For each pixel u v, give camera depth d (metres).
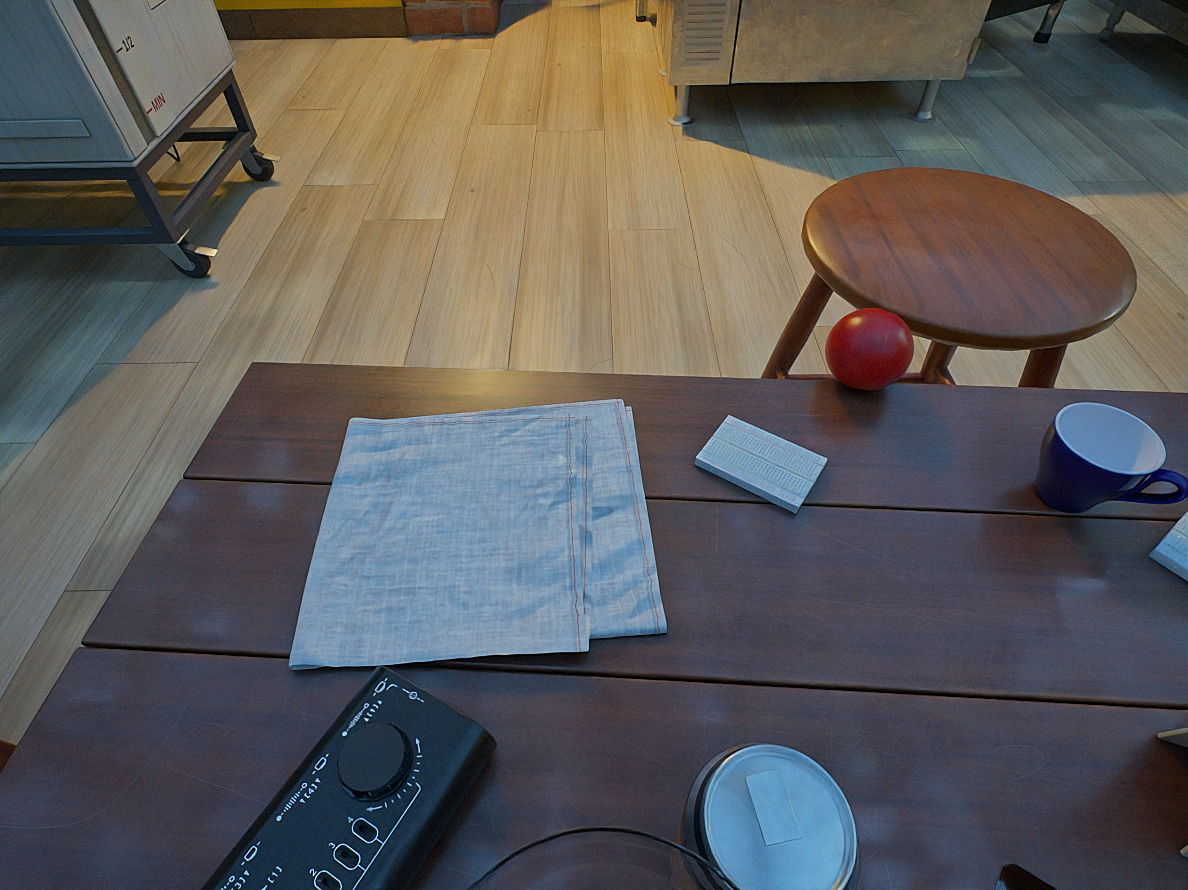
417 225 1.607
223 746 0.373
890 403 0.547
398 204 1.675
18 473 1.099
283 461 0.513
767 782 0.252
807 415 0.539
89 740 0.376
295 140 1.930
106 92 1.170
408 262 1.501
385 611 0.422
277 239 1.572
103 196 1.722
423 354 1.287
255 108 2.089
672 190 1.705
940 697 0.386
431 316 1.367
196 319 1.370
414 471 0.499
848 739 0.371
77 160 1.233
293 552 0.458
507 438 0.520
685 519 0.472
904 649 0.406
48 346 1.318
